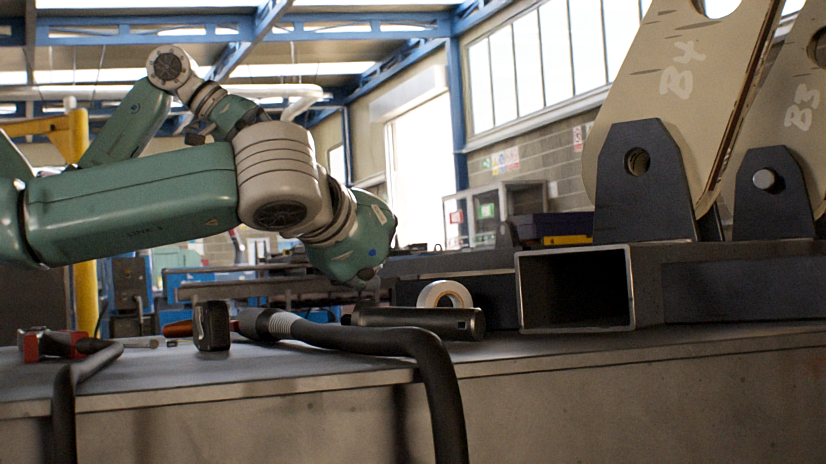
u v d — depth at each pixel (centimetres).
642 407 88.6
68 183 91.4
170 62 170.2
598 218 127.6
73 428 70.5
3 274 708.1
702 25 123.6
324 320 1187.8
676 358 85.3
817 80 161.9
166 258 2202.4
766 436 91.7
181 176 90.7
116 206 90.0
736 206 165.8
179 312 1267.2
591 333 106.4
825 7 161.5
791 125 163.8
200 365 95.1
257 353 108.2
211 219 91.5
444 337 103.1
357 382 77.8
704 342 86.1
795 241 151.4
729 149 125.5
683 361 90.0
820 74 161.7
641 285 108.3
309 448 80.5
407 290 128.7
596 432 87.2
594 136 130.4
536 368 81.8
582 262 124.8
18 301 709.5
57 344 124.7
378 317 105.7
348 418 81.5
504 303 121.9
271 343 127.4
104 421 76.5
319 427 80.8
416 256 691.3
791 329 93.4
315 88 1870.6
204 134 167.5
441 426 75.3
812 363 93.5
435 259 654.3
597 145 130.1
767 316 106.6
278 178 89.3
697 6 127.9
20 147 2565.7
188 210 89.9
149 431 77.3
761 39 122.3
